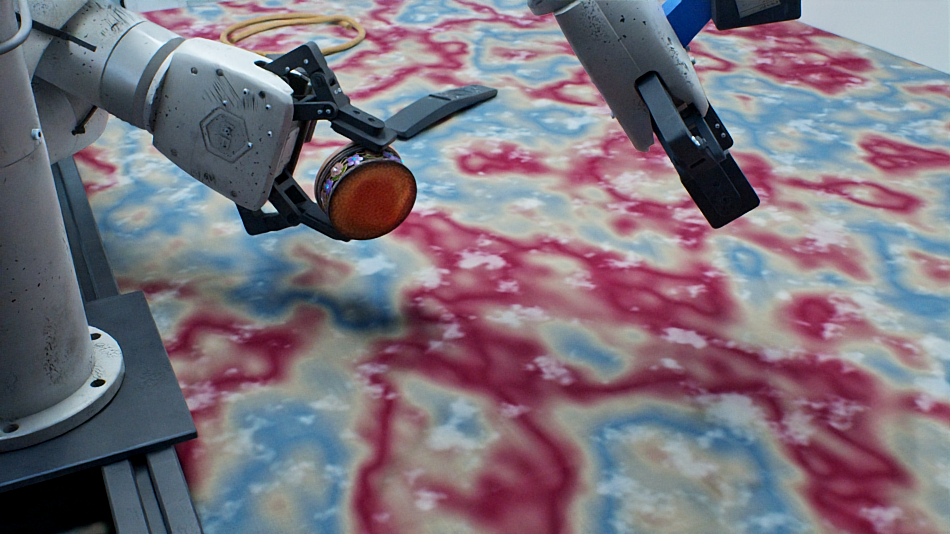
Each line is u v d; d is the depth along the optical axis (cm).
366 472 62.0
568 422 65.9
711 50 134.1
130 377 63.1
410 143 108.0
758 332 74.7
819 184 96.9
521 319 76.9
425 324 76.6
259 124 72.9
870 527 57.0
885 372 70.0
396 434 65.2
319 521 58.4
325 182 73.1
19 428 57.2
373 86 124.2
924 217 90.4
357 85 124.7
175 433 58.2
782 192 95.5
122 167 104.0
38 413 58.4
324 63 72.8
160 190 98.8
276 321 77.4
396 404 68.0
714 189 59.7
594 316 77.1
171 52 76.0
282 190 76.8
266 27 146.1
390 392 69.2
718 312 77.2
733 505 58.8
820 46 134.7
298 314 78.2
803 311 77.1
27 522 58.7
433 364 72.0
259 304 79.6
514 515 58.5
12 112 52.4
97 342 64.8
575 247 86.8
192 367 72.2
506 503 59.4
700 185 59.6
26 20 52.3
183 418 59.4
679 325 75.7
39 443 57.6
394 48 137.6
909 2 126.8
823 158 102.3
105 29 74.2
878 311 76.9
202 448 64.3
